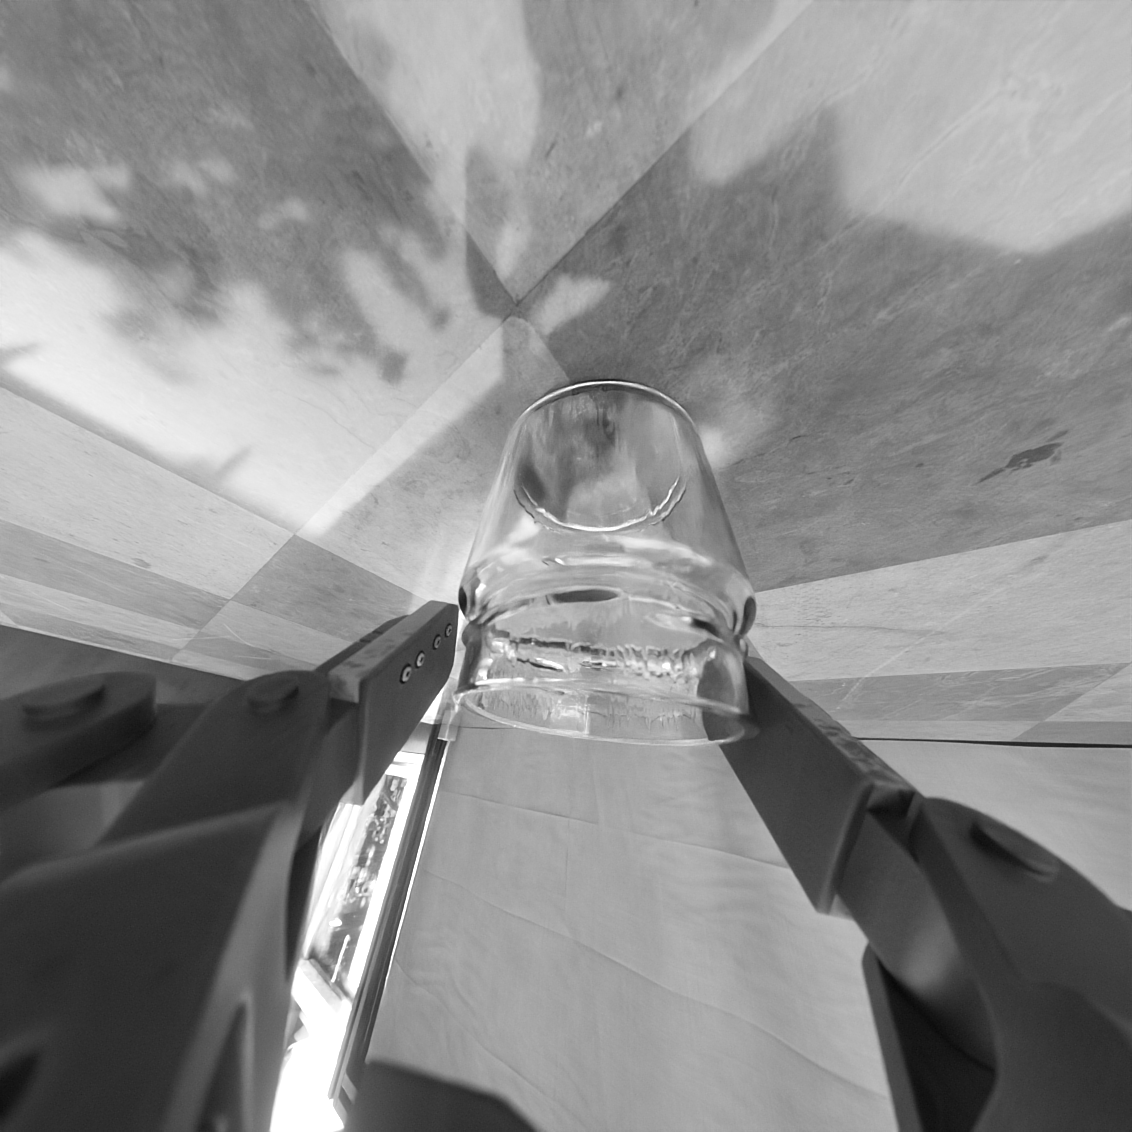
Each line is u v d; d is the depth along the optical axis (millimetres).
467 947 597
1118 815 309
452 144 59
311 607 263
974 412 85
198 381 105
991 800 349
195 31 52
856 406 87
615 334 80
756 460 104
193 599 281
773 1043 356
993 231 60
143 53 55
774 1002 367
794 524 126
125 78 57
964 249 62
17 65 57
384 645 55
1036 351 73
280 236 72
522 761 728
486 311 79
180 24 52
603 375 88
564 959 507
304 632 324
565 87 52
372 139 59
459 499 136
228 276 80
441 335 85
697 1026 391
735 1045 374
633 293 73
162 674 3118
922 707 290
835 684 268
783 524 126
